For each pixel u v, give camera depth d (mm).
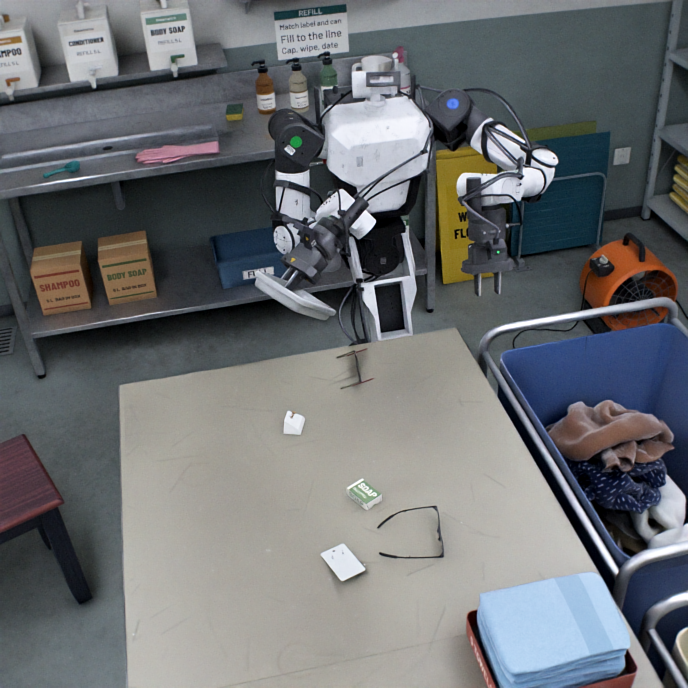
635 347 2284
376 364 2131
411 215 4145
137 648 1504
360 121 2192
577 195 4000
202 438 1946
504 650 1331
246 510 1760
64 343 3782
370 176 2241
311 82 3639
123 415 2027
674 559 1657
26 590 2684
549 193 3962
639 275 3967
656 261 3394
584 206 4035
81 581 2581
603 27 3780
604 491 2164
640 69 3939
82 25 3069
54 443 3247
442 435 1909
